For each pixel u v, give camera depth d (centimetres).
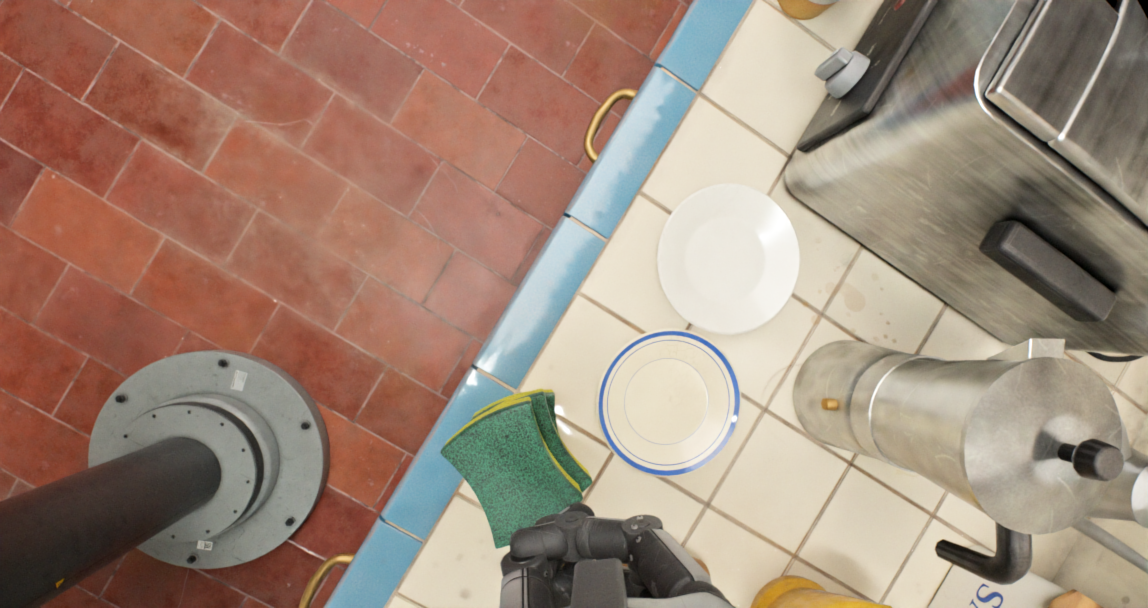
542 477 33.6
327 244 123.0
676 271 41.0
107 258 118.3
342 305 124.1
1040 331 38.6
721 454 43.3
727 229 41.7
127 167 117.7
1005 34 23.6
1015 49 23.0
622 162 41.1
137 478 89.2
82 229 117.5
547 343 41.5
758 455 43.6
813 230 43.1
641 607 14.2
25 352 117.6
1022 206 27.9
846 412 37.1
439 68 123.5
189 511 102.0
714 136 41.8
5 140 114.9
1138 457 35.4
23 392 118.0
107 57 116.2
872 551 45.2
